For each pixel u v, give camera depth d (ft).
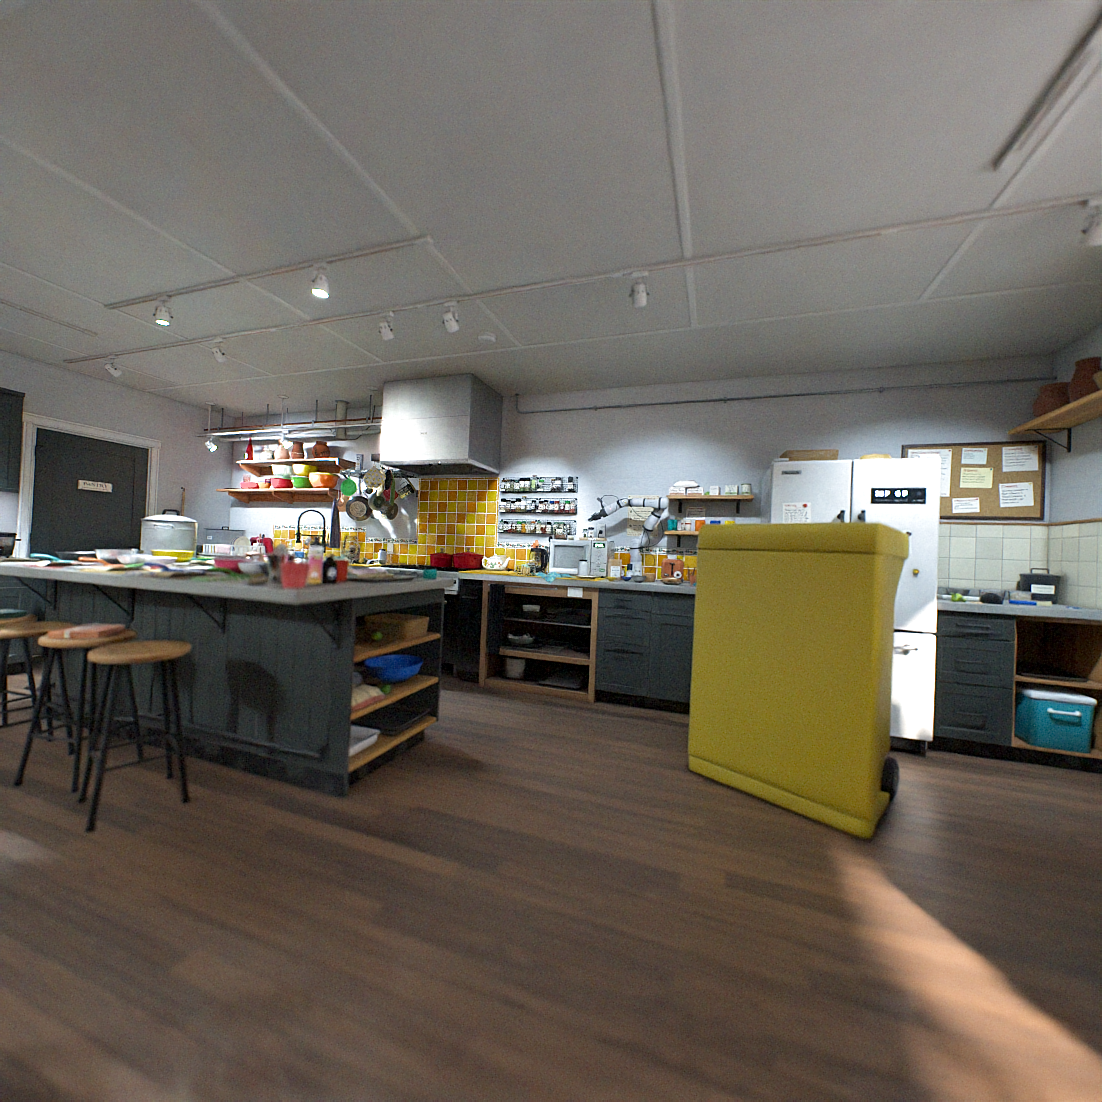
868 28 4.276
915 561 9.147
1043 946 4.625
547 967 4.162
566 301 9.153
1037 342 10.008
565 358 11.853
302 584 6.139
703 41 4.441
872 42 4.390
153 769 7.382
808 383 12.097
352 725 7.973
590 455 13.984
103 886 4.898
